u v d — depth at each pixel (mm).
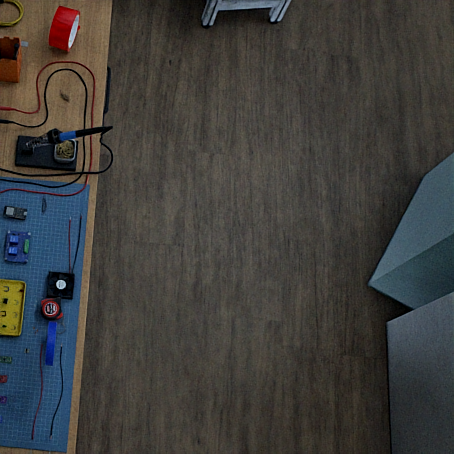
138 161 2501
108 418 2241
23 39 1714
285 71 2607
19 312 1511
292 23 2668
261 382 2274
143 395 2262
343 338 2316
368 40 2646
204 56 2626
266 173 2488
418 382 2082
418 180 2480
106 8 1740
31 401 1459
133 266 2388
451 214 1967
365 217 2439
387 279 2256
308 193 2466
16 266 1544
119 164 2498
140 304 2349
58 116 1653
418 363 2092
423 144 2521
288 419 2240
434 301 2036
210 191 2468
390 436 2225
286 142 2523
